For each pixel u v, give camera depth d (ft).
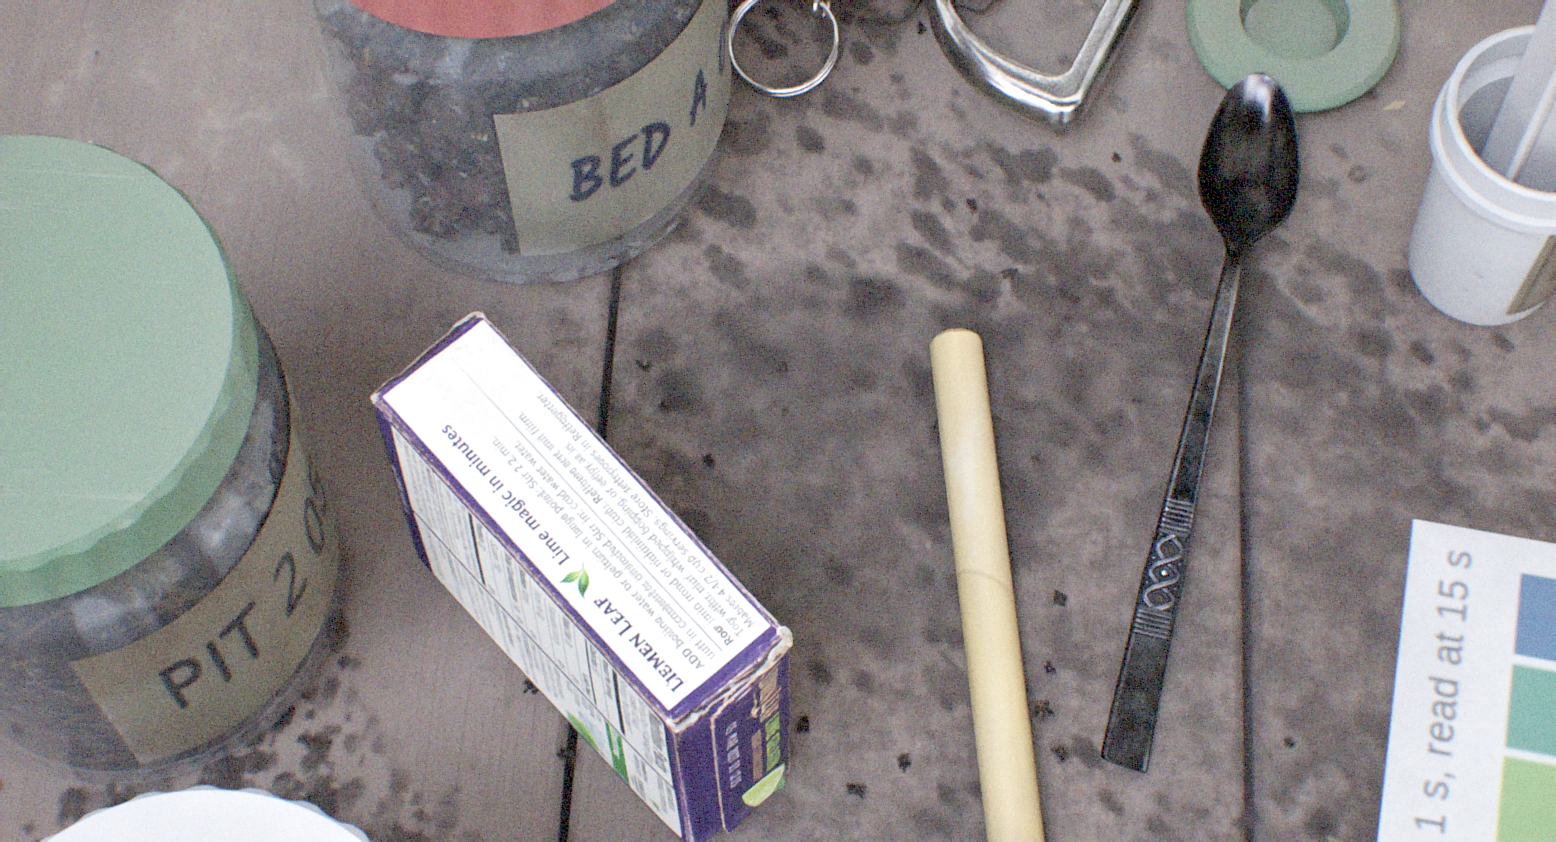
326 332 1.891
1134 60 1.979
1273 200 1.886
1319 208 1.924
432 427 1.590
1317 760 1.745
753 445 1.850
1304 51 1.961
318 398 1.869
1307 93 1.923
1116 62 1.978
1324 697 1.764
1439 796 1.734
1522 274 1.798
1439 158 1.737
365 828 1.735
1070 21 1.994
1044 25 1.993
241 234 1.925
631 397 1.866
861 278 1.900
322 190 1.939
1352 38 1.942
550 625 1.594
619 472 1.577
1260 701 1.763
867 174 1.935
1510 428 1.847
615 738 1.659
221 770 1.753
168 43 1.994
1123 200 1.926
